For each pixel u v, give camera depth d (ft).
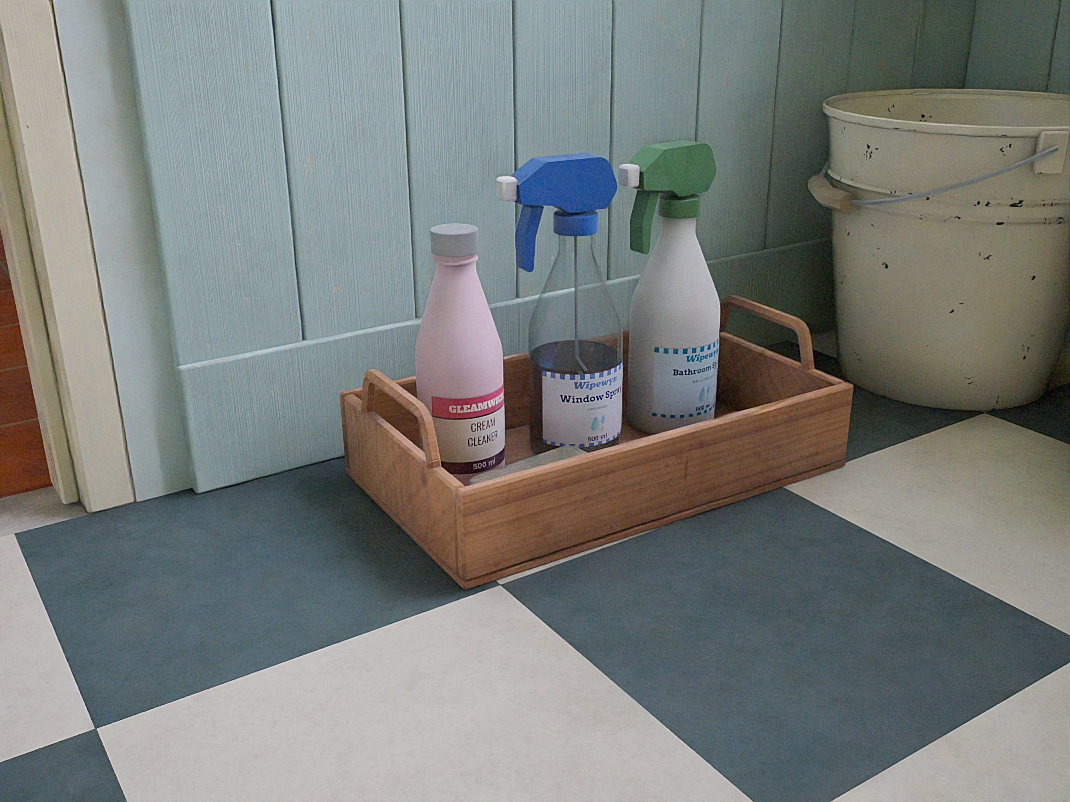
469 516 2.175
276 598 2.215
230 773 1.738
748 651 2.031
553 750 1.782
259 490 2.669
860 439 2.919
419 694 1.921
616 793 1.688
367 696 1.917
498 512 2.211
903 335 3.061
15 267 2.399
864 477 2.706
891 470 2.741
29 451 2.911
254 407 2.655
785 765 1.743
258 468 2.715
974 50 3.711
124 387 2.514
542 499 2.262
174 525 2.507
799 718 1.851
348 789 1.702
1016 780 1.707
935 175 2.808
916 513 2.528
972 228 2.831
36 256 2.362
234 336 2.582
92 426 2.501
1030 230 2.814
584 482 2.308
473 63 2.703
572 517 2.323
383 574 2.298
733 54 3.159
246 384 2.624
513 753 1.776
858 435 2.943
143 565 2.341
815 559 2.339
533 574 2.293
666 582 2.258
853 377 3.282
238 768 1.749
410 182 2.715
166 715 1.873
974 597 2.195
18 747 1.800
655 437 2.389
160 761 1.766
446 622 2.129
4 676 1.980
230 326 2.569
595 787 1.701
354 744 1.800
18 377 3.435
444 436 2.519
